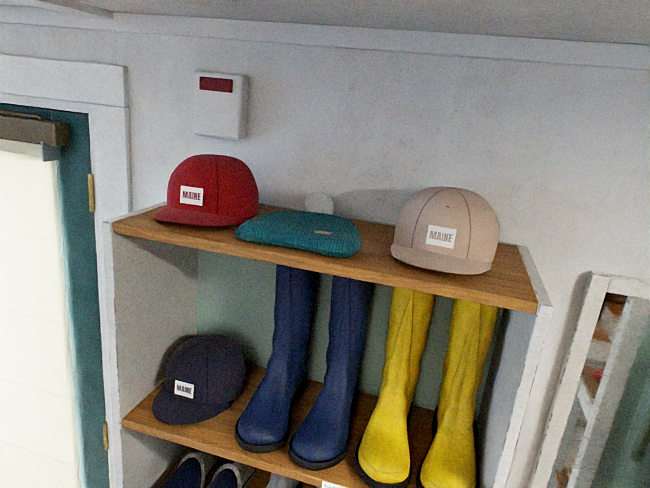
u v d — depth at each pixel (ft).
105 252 2.881
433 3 2.129
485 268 2.577
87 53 3.759
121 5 3.171
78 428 5.007
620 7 1.860
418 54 3.086
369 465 2.874
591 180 3.004
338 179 3.465
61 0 3.082
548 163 3.046
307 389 3.773
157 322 3.485
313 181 3.523
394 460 2.889
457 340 3.050
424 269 2.542
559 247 3.167
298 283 3.242
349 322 3.187
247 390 3.689
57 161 4.136
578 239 3.120
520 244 3.232
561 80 2.900
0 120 3.976
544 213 3.135
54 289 4.506
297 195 3.589
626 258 3.071
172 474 3.805
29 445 5.236
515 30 2.637
